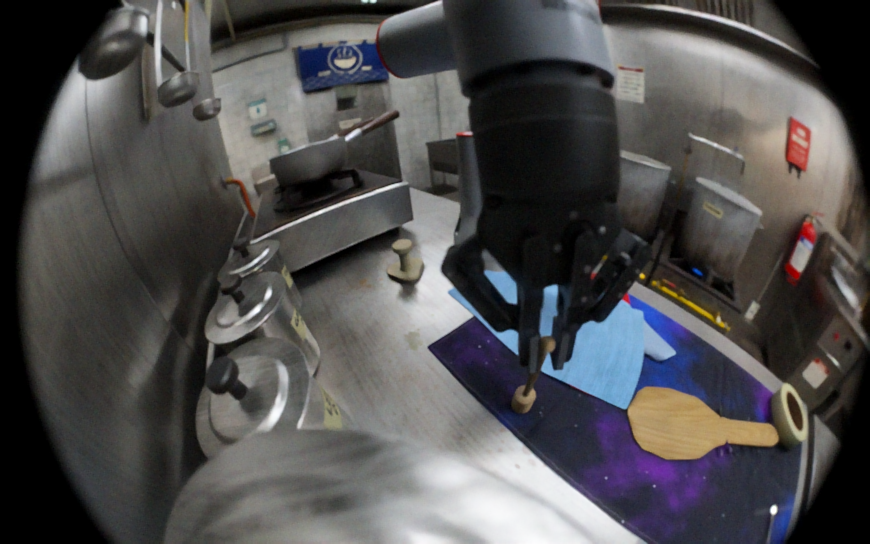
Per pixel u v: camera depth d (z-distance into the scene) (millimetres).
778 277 545
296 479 50
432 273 412
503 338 289
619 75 1015
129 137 78
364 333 314
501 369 257
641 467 135
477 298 138
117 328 66
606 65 58
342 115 2073
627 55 872
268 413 110
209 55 334
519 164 85
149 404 74
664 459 131
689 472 106
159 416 80
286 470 52
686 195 1063
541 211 111
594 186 79
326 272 443
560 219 112
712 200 675
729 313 677
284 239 375
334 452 60
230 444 89
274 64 1307
